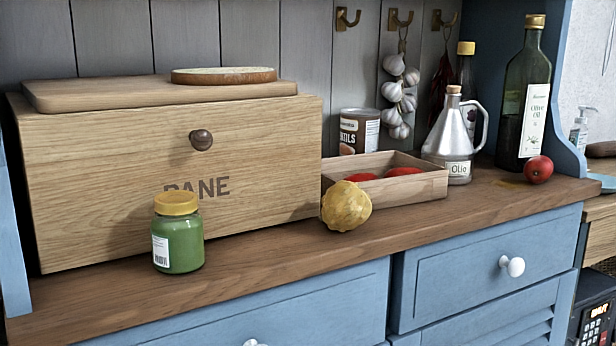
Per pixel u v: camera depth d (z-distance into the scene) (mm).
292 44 932
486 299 866
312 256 630
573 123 1500
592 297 1263
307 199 723
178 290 547
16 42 710
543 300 964
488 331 894
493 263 846
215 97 637
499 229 835
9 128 732
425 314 788
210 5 837
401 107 1053
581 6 1380
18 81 723
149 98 594
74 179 554
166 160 602
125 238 600
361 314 714
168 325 563
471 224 773
